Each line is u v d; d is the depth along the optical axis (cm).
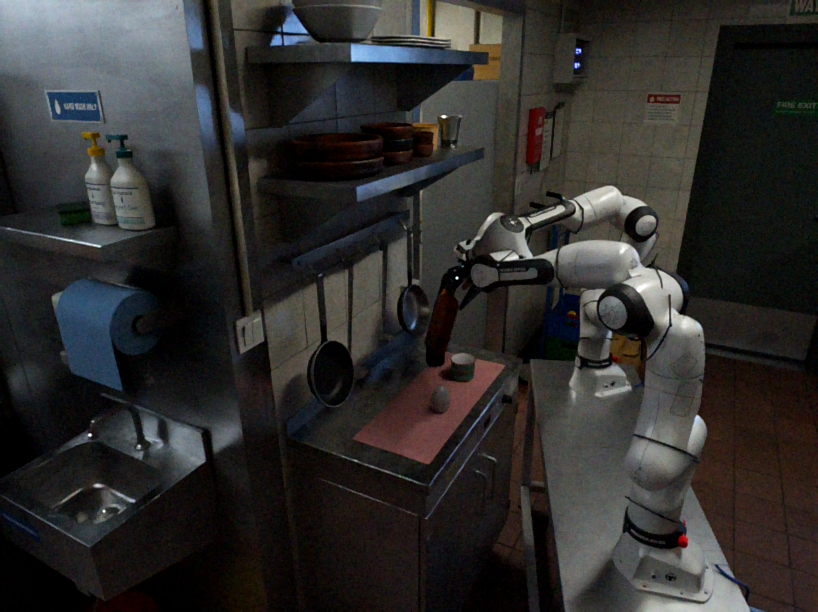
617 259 118.6
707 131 354.2
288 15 131.7
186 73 111.9
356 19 120.2
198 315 135.9
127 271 143.2
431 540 151.3
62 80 130.1
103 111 127.1
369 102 168.1
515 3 259.4
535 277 132.2
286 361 154.8
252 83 125.6
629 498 129.3
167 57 112.8
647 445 115.4
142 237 121.0
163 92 116.6
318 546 171.1
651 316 111.9
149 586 201.3
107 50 120.0
